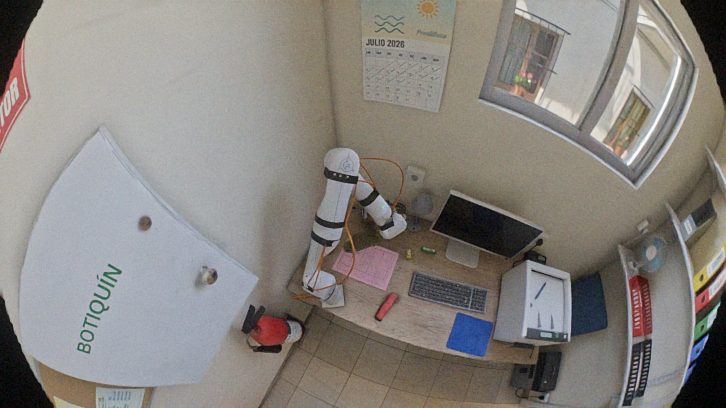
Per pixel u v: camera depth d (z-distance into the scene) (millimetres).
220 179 398
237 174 448
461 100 558
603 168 377
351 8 444
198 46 214
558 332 426
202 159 333
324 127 793
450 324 735
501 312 695
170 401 177
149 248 152
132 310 112
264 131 491
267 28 335
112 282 90
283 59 438
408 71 555
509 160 624
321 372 1075
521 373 794
